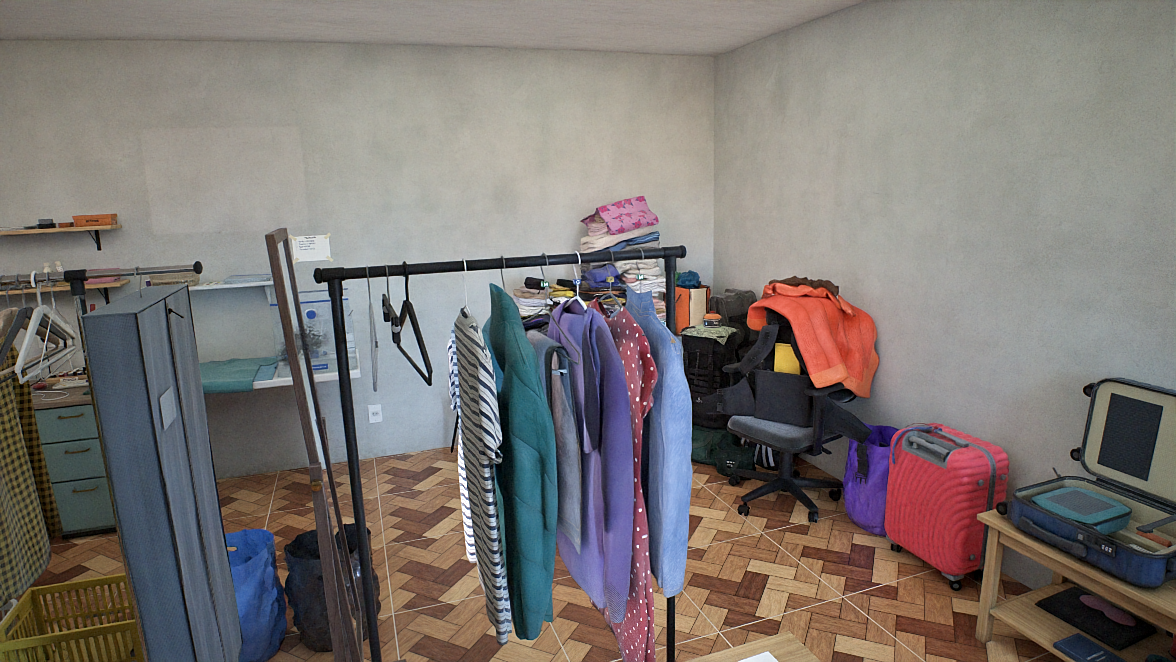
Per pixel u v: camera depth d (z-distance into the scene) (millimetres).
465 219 4282
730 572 2926
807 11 3463
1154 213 2142
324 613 2419
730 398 3507
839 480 3800
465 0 3109
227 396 3988
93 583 2411
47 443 3262
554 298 4143
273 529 3416
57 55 3405
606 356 1448
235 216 3836
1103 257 2317
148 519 1521
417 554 3151
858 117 3404
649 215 4259
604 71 4414
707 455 4054
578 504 1583
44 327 1669
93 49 3456
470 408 1498
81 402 3198
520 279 4471
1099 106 2275
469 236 4309
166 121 3634
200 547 1799
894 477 2930
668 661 1901
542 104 4316
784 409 3344
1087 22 2279
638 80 4502
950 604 2625
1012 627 2267
